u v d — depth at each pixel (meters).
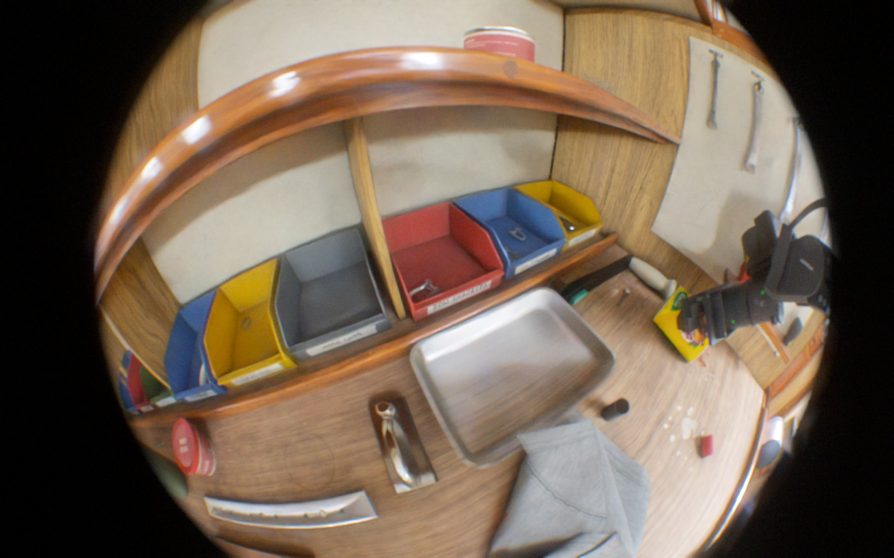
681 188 0.266
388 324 0.289
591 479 0.128
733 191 0.166
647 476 0.115
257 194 0.246
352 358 0.231
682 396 0.183
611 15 0.178
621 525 0.075
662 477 0.110
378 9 0.164
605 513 0.093
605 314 0.309
